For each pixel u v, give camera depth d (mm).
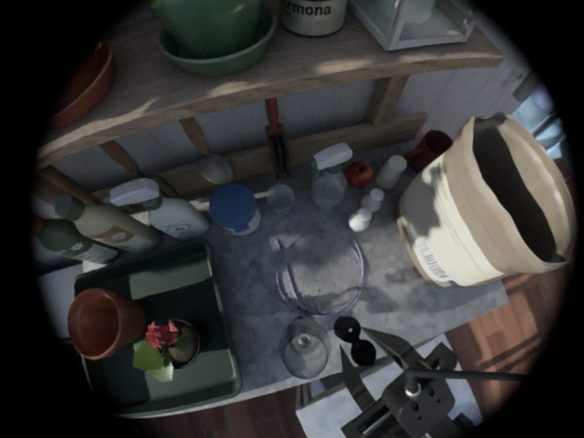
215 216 494
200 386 467
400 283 549
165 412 404
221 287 540
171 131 486
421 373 134
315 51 232
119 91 214
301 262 562
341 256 568
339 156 433
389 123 577
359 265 562
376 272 557
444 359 245
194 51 201
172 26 170
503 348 1245
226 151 603
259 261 561
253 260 562
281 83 220
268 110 403
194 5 151
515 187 408
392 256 570
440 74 541
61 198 337
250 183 628
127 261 500
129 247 502
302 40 238
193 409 453
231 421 1123
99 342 428
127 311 437
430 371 134
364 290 543
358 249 570
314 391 1058
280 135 473
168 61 228
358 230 559
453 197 376
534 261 270
